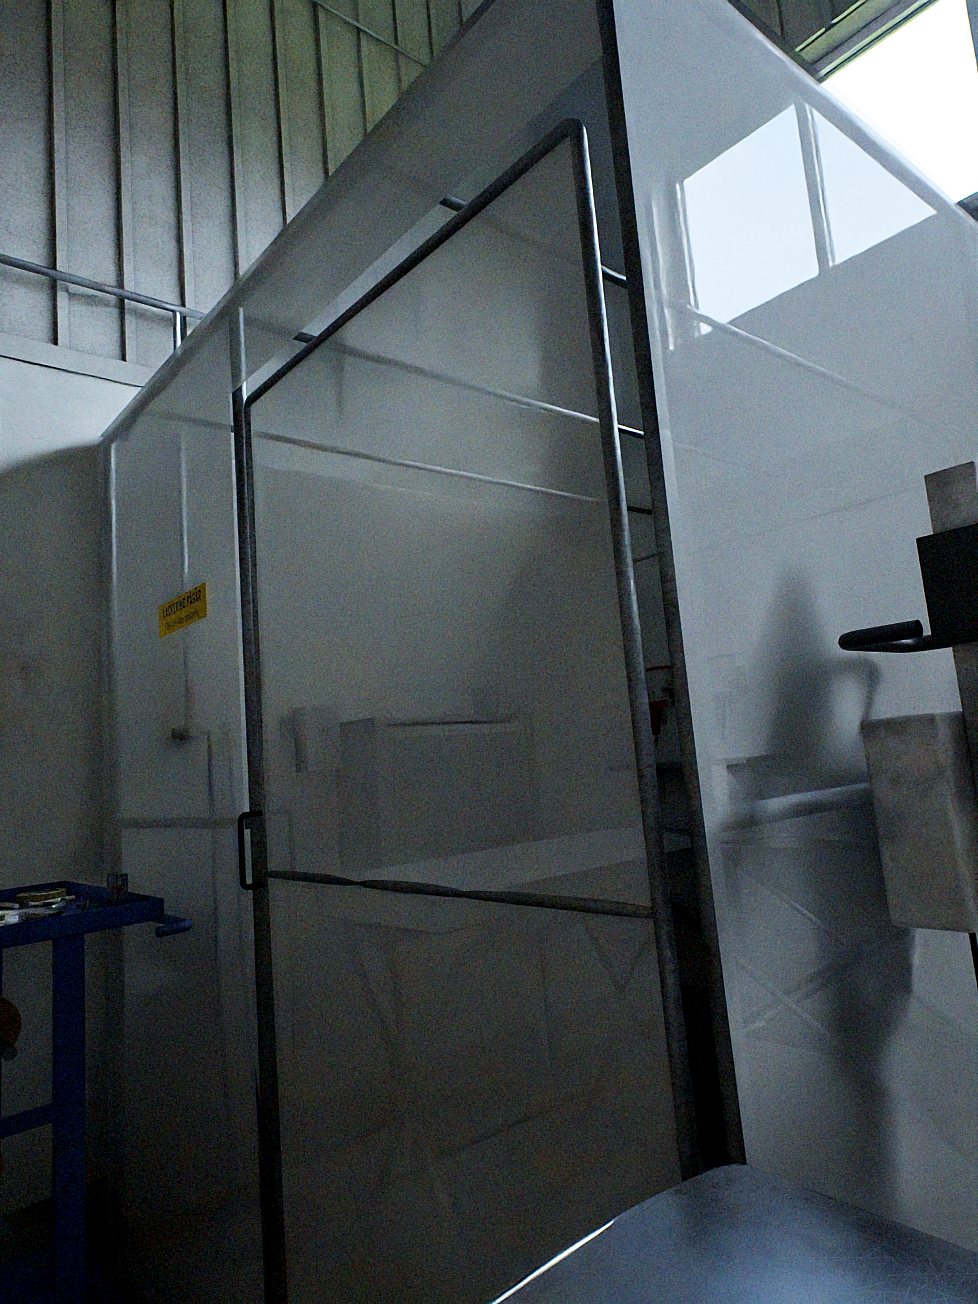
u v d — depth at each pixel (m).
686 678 0.931
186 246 2.920
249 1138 1.673
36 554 2.449
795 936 0.959
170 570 2.113
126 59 2.893
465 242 1.281
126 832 2.309
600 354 1.049
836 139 1.414
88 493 2.571
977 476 1.033
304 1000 1.583
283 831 1.659
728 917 0.897
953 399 1.579
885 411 1.367
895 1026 1.075
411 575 1.361
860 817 1.112
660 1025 0.953
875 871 1.114
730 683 0.967
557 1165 1.078
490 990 1.179
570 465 1.098
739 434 1.063
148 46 2.976
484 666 1.210
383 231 1.411
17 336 2.533
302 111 3.367
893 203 1.533
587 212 1.077
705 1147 2.440
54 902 2.045
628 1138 0.986
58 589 2.471
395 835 1.372
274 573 1.723
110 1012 2.345
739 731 0.961
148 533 2.239
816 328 1.265
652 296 0.995
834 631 1.137
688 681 0.922
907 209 1.578
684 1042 0.933
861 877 1.085
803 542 1.118
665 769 3.784
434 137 1.303
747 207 1.167
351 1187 1.427
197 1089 1.872
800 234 1.272
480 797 1.201
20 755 2.338
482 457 1.226
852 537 1.226
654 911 0.958
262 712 1.739
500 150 1.534
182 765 1.995
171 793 2.058
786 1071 0.909
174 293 2.882
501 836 1.169
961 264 1.726
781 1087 0.899
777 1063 0.902
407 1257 1.309
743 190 1.169
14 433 2.465
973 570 1.016
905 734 1.016
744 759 0.958
